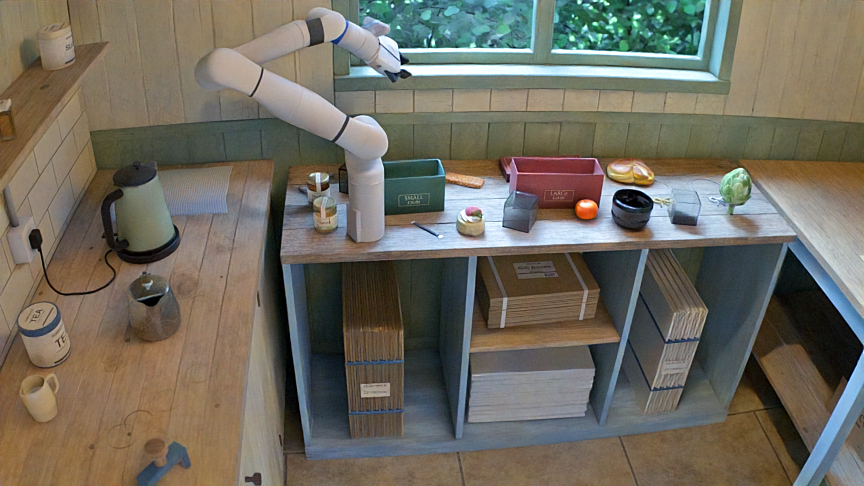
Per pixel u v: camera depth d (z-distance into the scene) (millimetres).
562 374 2383
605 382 2405
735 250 2429
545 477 2367
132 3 1949
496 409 2455
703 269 2689
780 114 2382
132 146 2212
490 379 2373
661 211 2139
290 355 2760
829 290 1986
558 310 2295
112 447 1306
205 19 2013
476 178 2237
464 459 2432
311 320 2682
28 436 1305
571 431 2462
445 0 2852
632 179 2259
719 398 2561
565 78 2223
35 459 1259
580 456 2442
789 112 2380
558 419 2505
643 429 2509
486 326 2300
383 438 2424
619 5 3434
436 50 2244
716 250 2575
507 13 2988
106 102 2114
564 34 3564
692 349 2362
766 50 2236
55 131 1855
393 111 2253
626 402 2571
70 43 1619
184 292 1718
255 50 1649
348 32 1794
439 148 2342
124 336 1579
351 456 2415
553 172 2172
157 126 2179
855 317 1851
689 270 2740
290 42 1668
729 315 2486
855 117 2413
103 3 1934
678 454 2435
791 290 2873
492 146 2356
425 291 2660
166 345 1560
